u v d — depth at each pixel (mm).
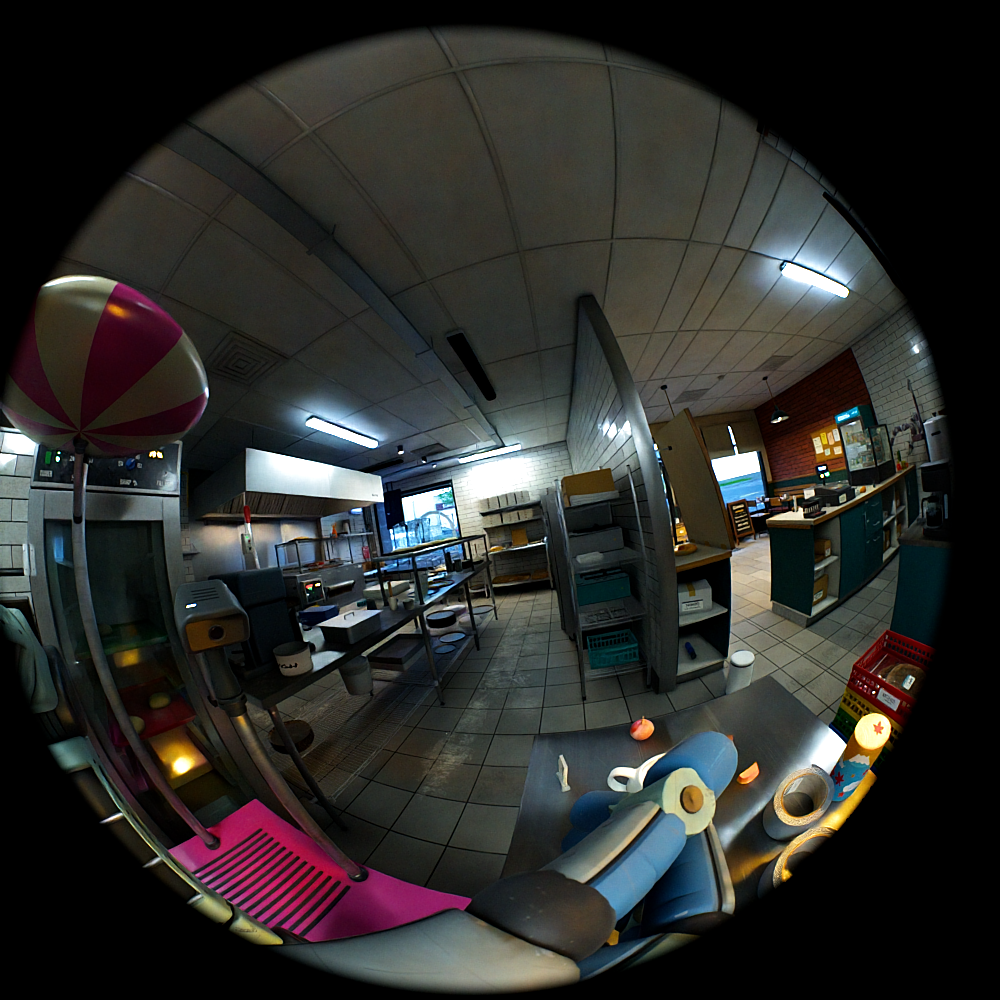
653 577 1541
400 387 2604
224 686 235
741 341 1837
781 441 3498
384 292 1257
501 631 3445
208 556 2869
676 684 1386
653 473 1463
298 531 4773
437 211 840
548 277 1397
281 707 1782
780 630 1217
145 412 235
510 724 1544
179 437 392
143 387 194
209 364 1288
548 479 5772
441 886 362
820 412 2084
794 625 1135
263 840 210
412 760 1258
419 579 2148
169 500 555
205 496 2579
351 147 363
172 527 557
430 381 2612
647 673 1660
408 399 2896
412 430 3822
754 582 2264
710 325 1708
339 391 2381
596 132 309
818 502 1054
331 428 2957
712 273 1055
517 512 5500
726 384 3047
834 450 1917
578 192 709
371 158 453
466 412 3553
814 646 771
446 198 765
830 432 1933
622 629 1955
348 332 1631
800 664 757
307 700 1975
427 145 442
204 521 2803
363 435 3554
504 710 1729
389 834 654
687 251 935
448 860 512
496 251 1163
